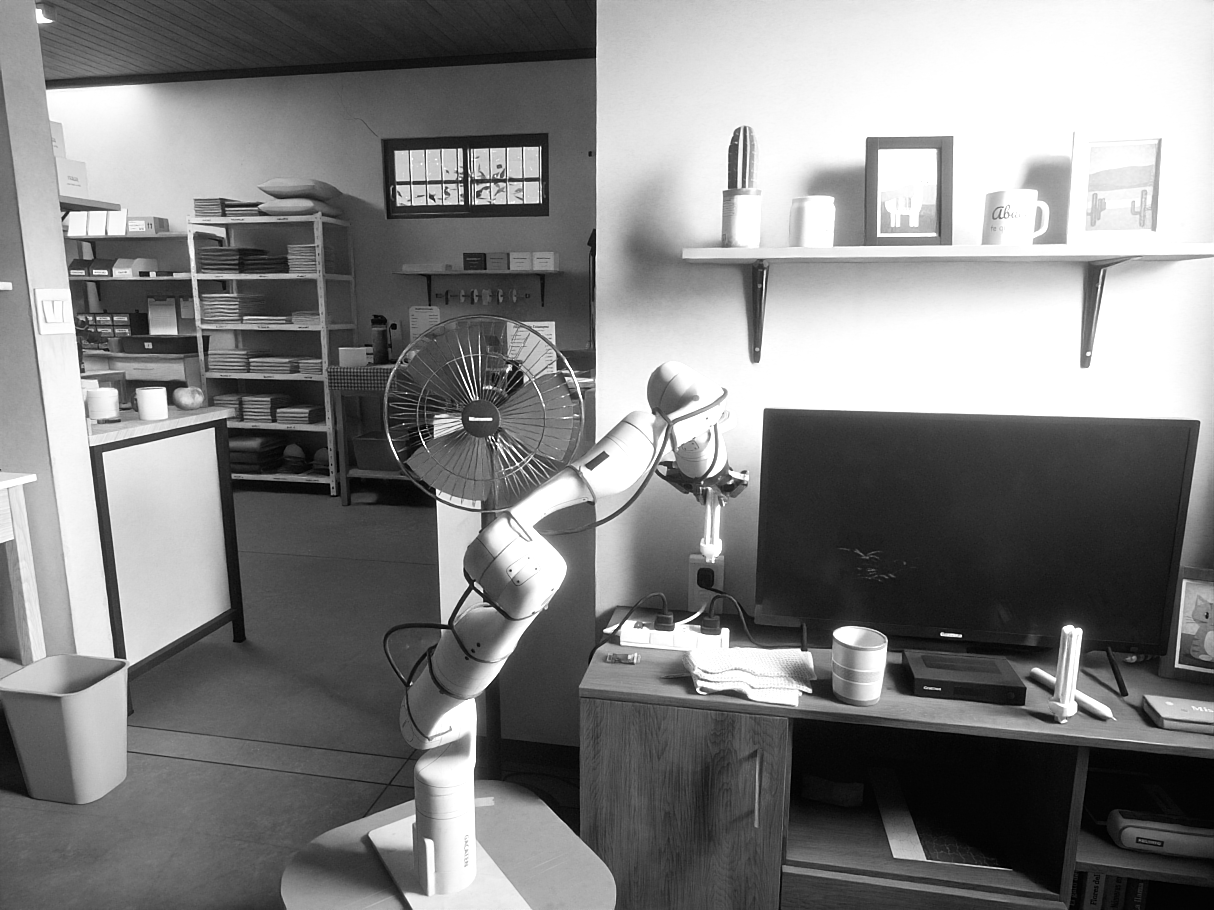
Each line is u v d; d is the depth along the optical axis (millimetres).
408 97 4925
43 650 2146
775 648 1569
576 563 1978
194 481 2661
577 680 2037
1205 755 1222
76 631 2154
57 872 1723
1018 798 1541
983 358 1552
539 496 944
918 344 1571
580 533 1961
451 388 1652
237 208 4856
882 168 1456
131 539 2400
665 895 1451
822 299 1590
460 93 4858
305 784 2040
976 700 1357
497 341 4533
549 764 2120
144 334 5537
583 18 4167
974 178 1497
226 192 5276
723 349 1646
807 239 1441
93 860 1760
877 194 1448
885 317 1573
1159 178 1351
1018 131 1468
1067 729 1272
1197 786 1517
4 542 2138
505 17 4155
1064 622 1449
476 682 1054
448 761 1225
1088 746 1254
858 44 1493
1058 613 1448
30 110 1959
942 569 1474
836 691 1364
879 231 1454
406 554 3913
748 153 1449
